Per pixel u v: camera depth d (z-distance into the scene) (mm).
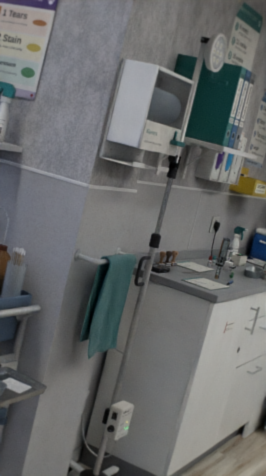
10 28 2387
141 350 3136
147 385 3125
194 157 3484
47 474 2552
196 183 3588
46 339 2341
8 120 2333
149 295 3115
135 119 2209
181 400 3053
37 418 2383
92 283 2450
